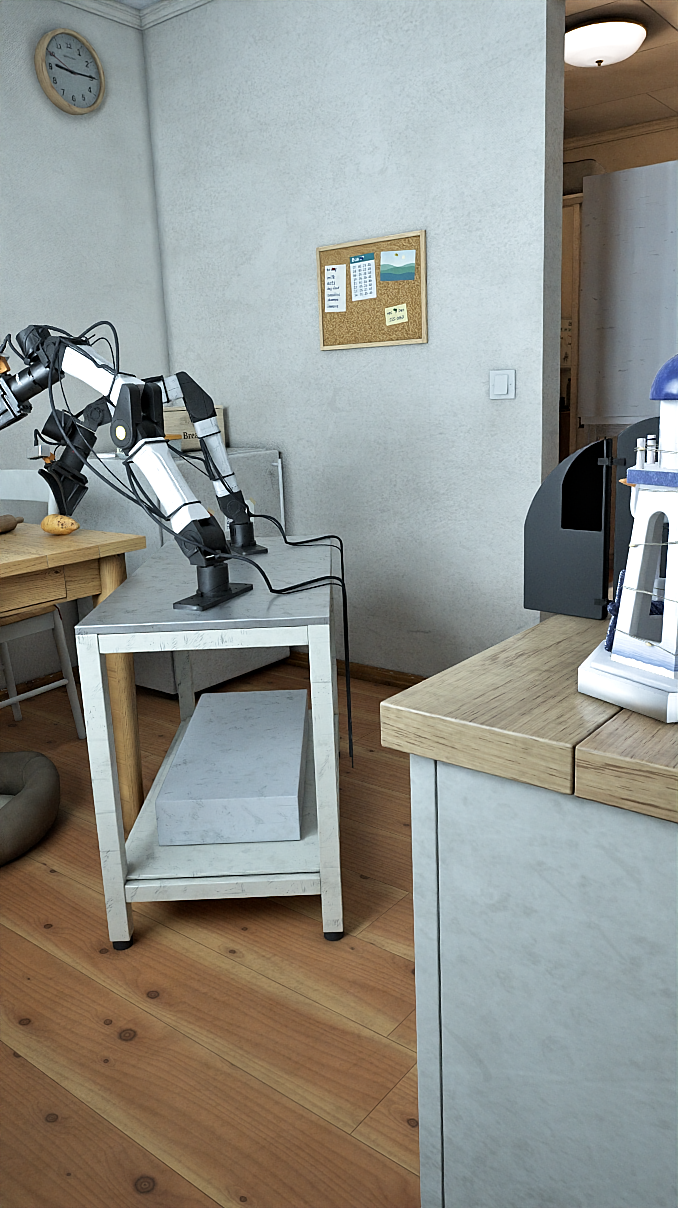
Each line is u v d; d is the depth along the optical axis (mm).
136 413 1746
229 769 1967
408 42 2700
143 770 2594
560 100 2552
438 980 544
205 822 1835
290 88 2997
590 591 669
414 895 542
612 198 3160
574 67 4095
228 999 1599
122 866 1716
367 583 3225
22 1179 1246
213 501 3091
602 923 462
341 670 3373
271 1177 1233
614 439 4937
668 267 3091
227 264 3329
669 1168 468
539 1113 514
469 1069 541
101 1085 1411
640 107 4743
